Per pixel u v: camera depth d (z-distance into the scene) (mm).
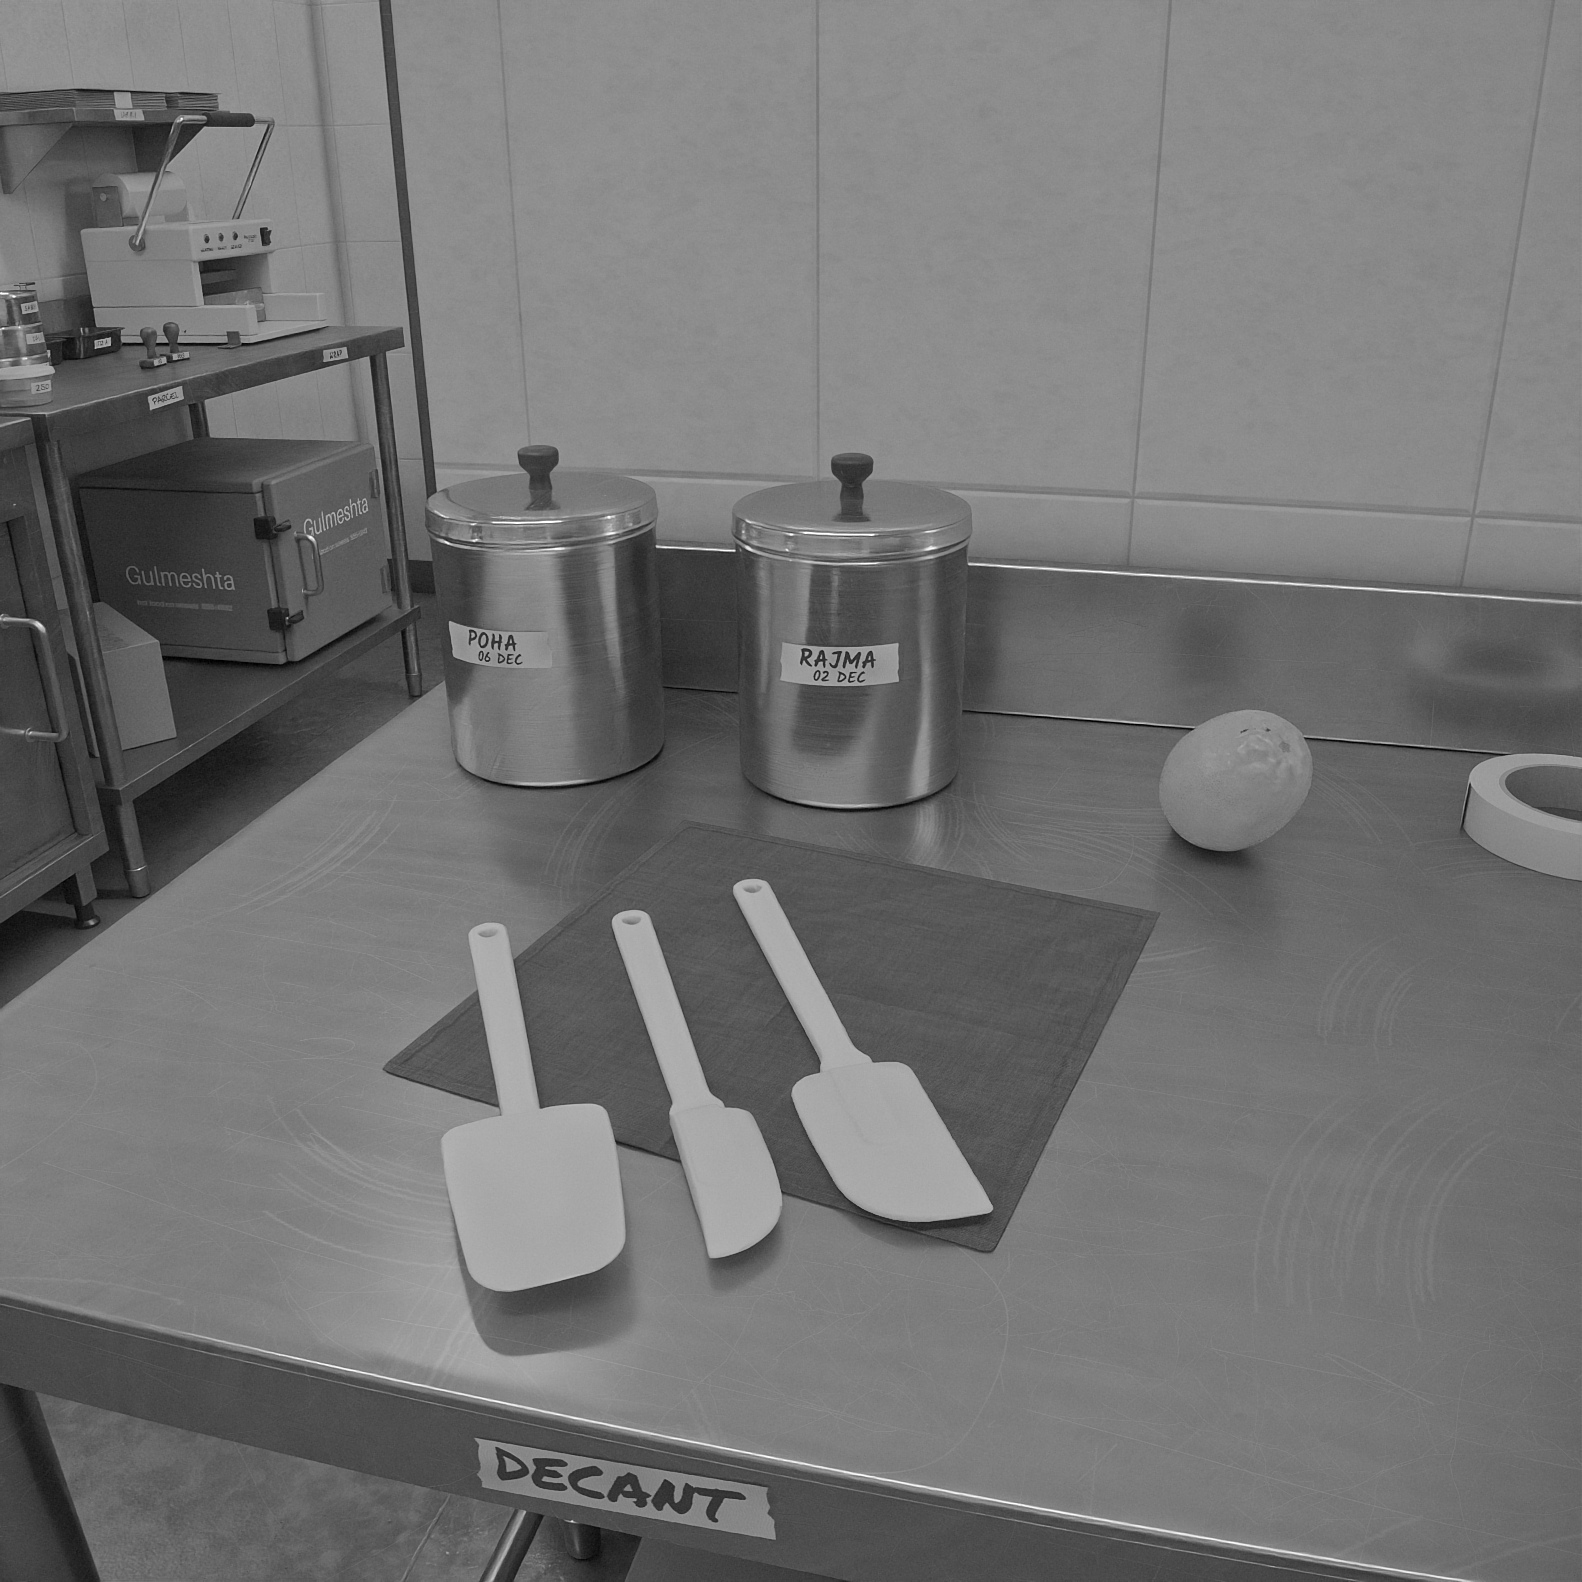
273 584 2926
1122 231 829
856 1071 555
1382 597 848
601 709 822
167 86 3191
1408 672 862
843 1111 535
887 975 641
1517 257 783
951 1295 462
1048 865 740
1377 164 782
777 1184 499
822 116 843
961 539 768
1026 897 707
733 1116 529
